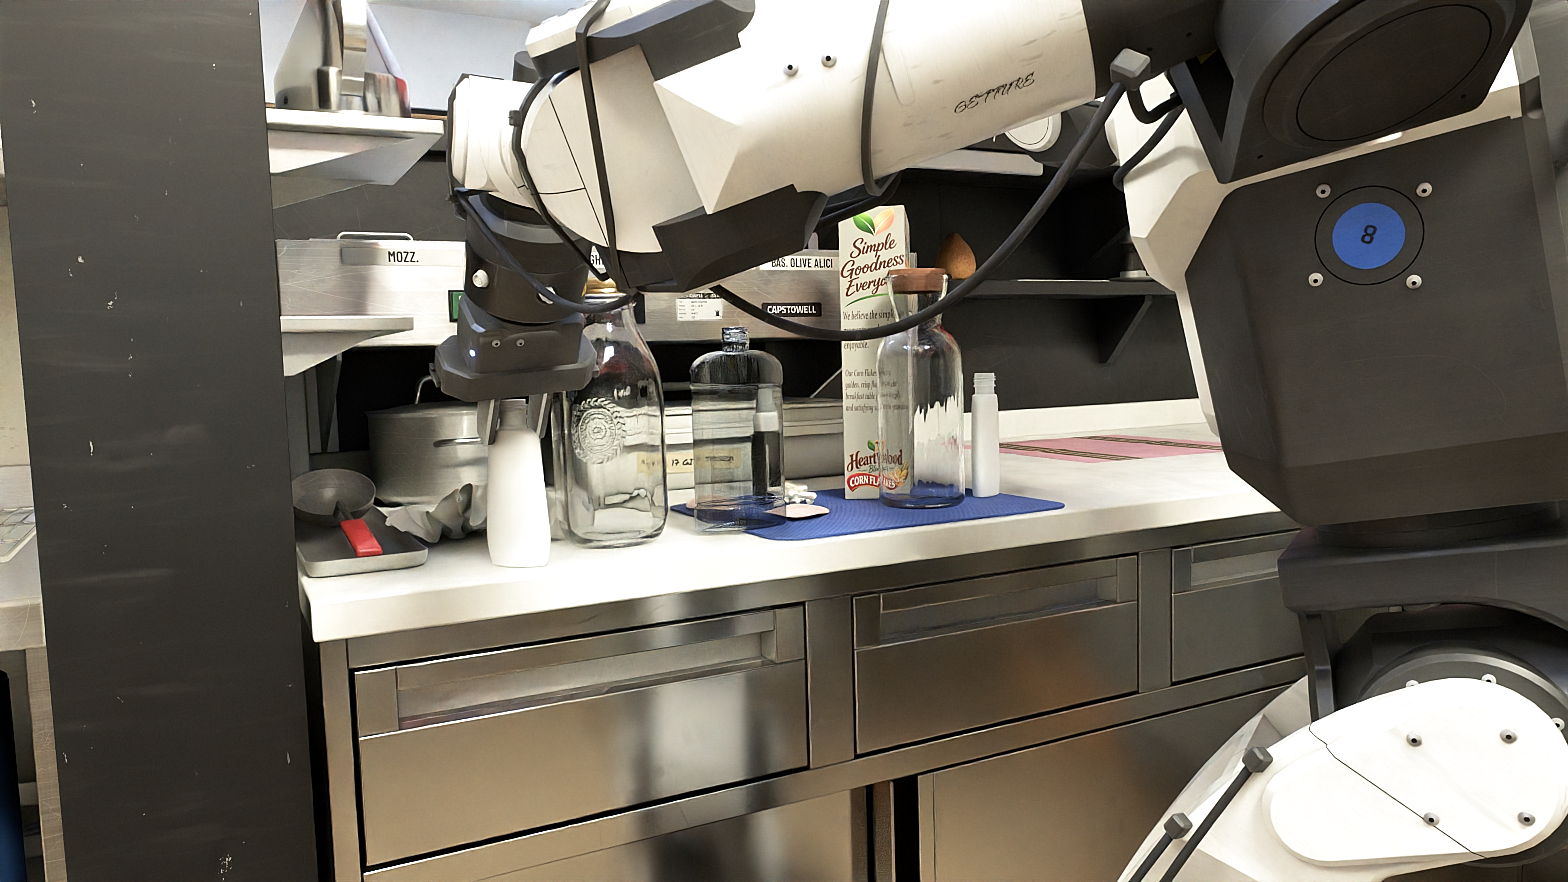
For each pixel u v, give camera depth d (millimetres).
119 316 712
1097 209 2014
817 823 1058
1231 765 651
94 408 709
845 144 436
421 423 1249
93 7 696
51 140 689
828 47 419
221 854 760
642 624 917
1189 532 1215
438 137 896
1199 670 1236
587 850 907
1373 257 510
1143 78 408
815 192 458
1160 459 1572
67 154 694
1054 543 1124
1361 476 543
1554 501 573
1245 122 405
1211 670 1245
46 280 693
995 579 1091
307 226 1472
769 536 984
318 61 860
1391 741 550
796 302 1375
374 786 824
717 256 471
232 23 732
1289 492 566
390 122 868
